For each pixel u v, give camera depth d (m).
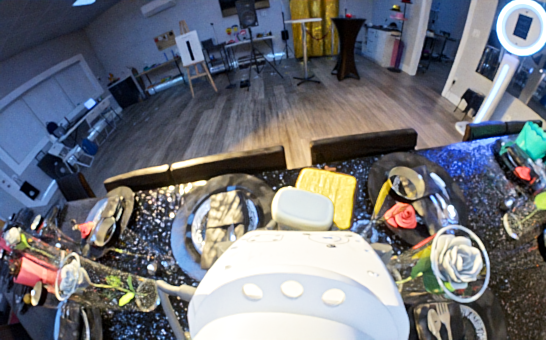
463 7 2.304
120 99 4.091
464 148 0.464
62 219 0.544
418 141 1.489
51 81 1.930
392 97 2.146
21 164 1.377
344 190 0.442
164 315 0.290
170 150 2.051
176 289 0.074
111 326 0.254
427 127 1.613
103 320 0.261
